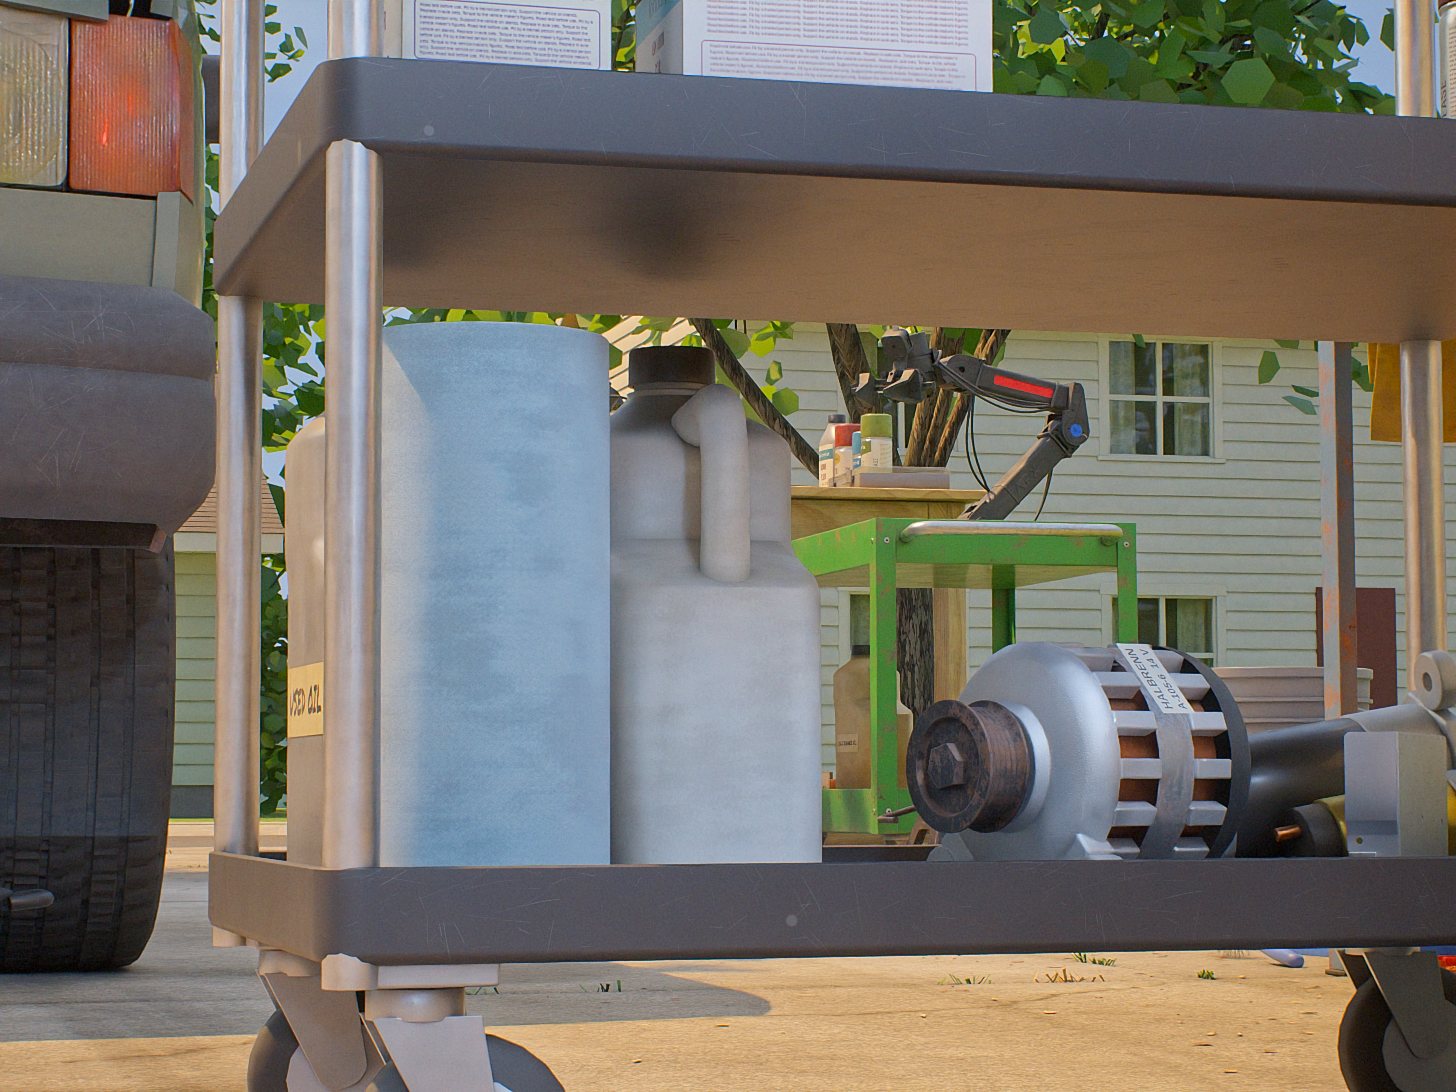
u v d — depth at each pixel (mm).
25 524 3382
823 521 6153
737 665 1624
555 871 1395
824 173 1455
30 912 3590
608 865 1402
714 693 1620
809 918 1424
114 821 3539
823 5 1508
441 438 1451
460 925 1382
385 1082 1397
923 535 5406
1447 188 1535
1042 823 1619
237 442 1792
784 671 1630
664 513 1698
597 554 1484
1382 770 1622
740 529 1632
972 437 5974
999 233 1607
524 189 1485
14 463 3052
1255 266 1711
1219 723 1647
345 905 1372
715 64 1494
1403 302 1840
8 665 3477
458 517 1448
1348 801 1627
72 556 3518
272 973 1745
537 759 1448
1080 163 1485
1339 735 1837
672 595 1621
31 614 3487
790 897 1422
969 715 1607
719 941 1412
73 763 3503
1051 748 1614
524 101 1416
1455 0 1830
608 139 1425
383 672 1457
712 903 1413
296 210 1536
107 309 3114
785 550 1710
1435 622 1980
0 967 3783
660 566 1649
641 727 1621
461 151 1409
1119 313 1877
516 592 1449
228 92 1808
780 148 1447
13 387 3053
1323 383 3632
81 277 3166
